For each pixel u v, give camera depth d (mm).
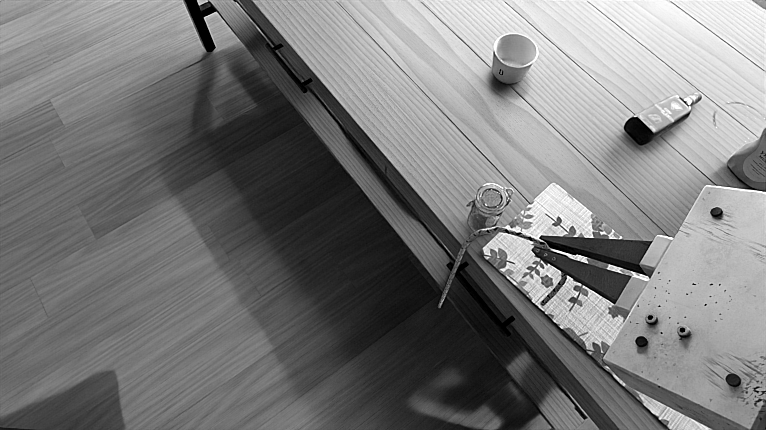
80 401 1626
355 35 1054
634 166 921
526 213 875
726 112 976
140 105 2139
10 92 2163
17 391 1637
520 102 982
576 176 910
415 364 1685
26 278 1803
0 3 2391
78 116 2111
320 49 1036
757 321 245
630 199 891
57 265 1825
